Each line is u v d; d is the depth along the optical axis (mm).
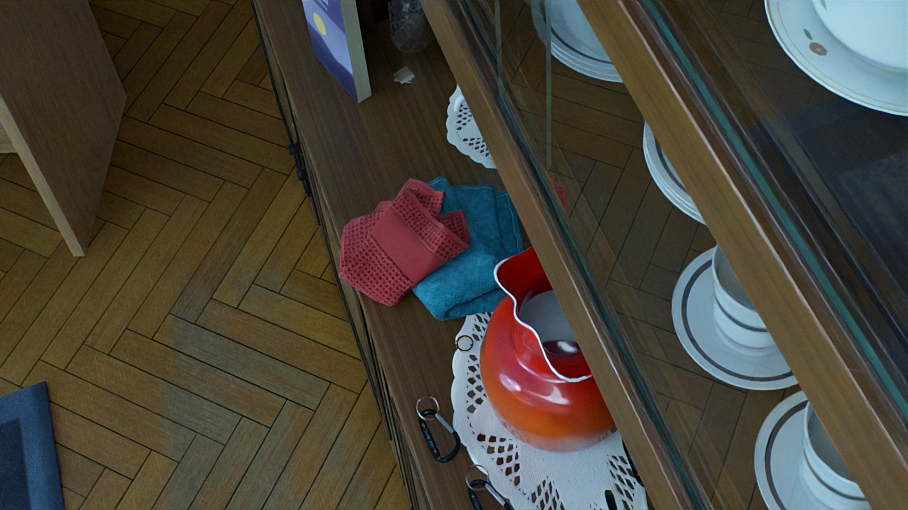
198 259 2259
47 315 2211
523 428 1198
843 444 482
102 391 2107
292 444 2017
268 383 2090
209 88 2518
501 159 977
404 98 1589
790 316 496
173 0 2687
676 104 552
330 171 1526
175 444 2035
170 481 1995
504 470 1265
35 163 2064
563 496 1243
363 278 1380
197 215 2321
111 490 1994
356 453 1999
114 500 1983
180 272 2245
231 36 2604
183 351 2142
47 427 2065
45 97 2103
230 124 2454
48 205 2158
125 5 2690
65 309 2216
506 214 1458
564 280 884
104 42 2625
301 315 2168
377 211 1428
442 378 1337
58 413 2088
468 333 1367
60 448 2048
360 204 1491
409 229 1393
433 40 1648
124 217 2333
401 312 1393
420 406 1319
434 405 1318
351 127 1566
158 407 2079
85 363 2144
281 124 2443
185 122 2467
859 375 458
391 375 1345
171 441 2039
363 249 1390
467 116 1560
